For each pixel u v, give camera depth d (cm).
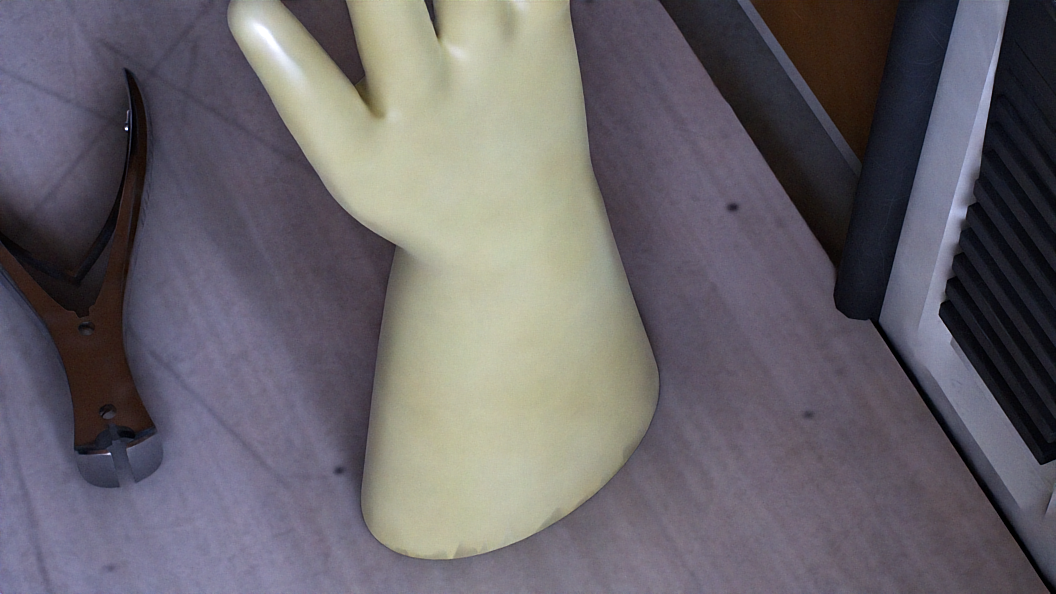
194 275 114.3
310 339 112.2
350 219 115.8
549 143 91.7
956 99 99.1
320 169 87.0
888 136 102.4
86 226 115.9
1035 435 102.2
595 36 121.5
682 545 106.0
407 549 105.7
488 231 91.9
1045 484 105.1
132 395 108.5
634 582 105.1
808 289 113.0
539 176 92.0
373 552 106.2
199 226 115.8
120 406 108.2
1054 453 102.1
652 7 122.4
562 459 103.6
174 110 119.6
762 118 122.8
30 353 112.2
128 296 112.4
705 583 105.0
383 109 86.9
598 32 121.6
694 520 106.6
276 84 83.5
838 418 109.2
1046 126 92.9
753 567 105.3
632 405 106.2
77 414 108.0
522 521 105.3
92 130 119.0
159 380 111.2
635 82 119.8
